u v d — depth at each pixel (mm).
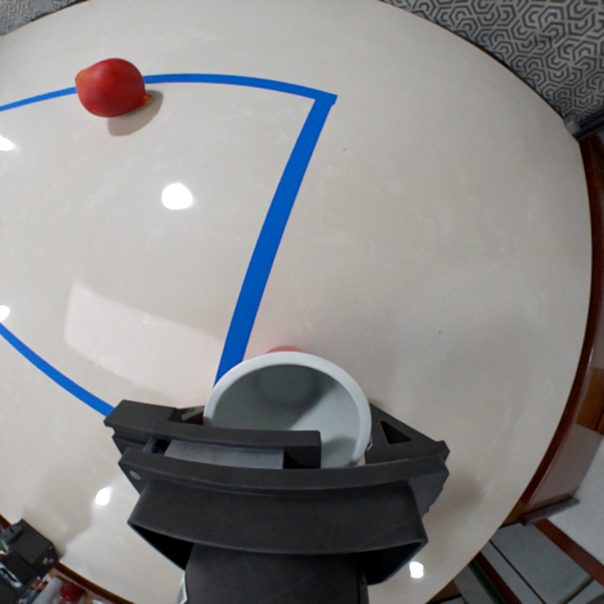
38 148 173
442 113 200
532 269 212
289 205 196
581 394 228
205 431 77
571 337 222
